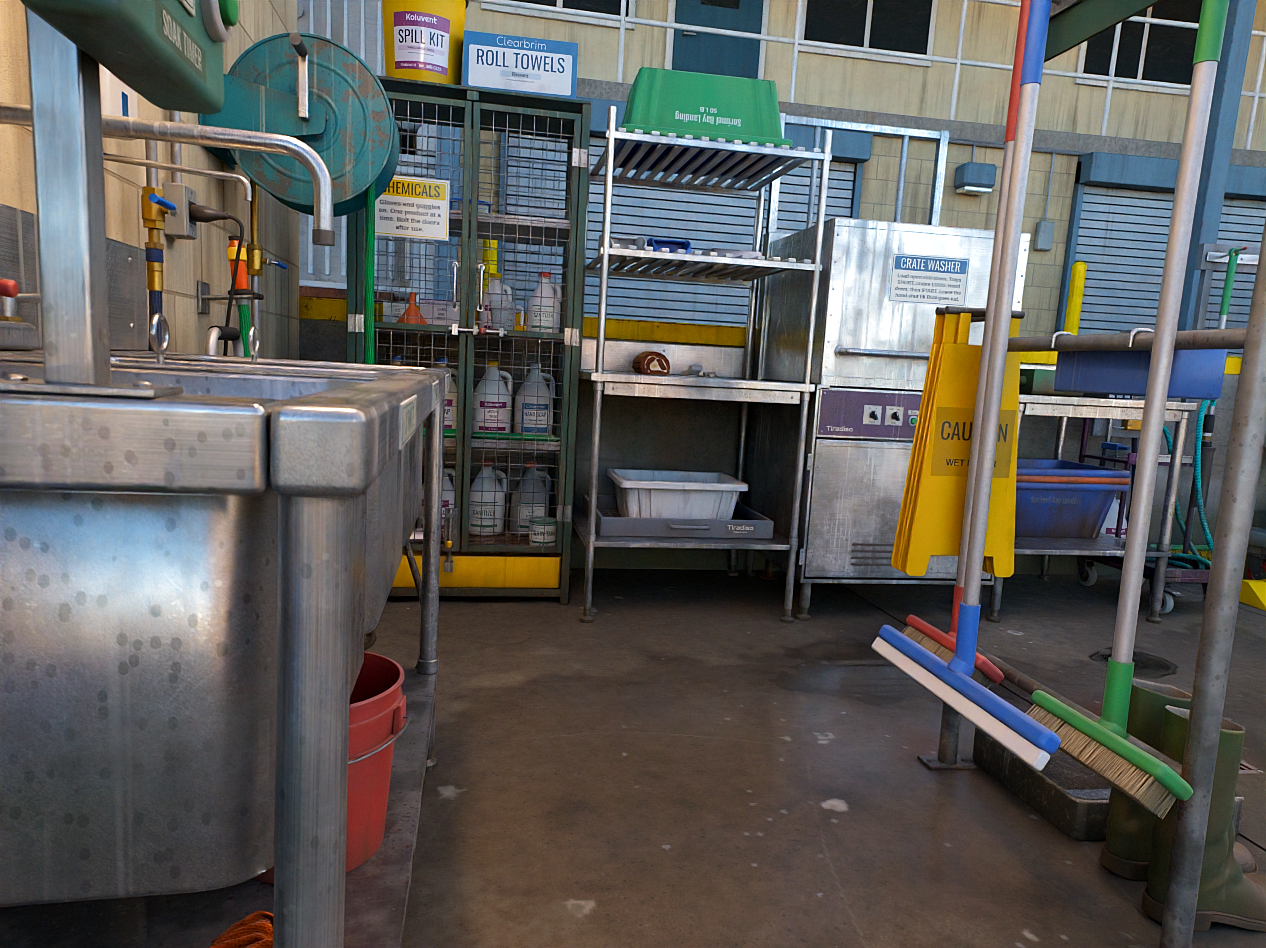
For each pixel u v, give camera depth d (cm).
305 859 46.7
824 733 216.5
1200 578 353.6
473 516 335.1
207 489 42.1
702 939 136.6
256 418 42.1
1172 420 328.5
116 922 101.6
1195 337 136.3
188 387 82.7
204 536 47.1
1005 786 194.4
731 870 155.4
